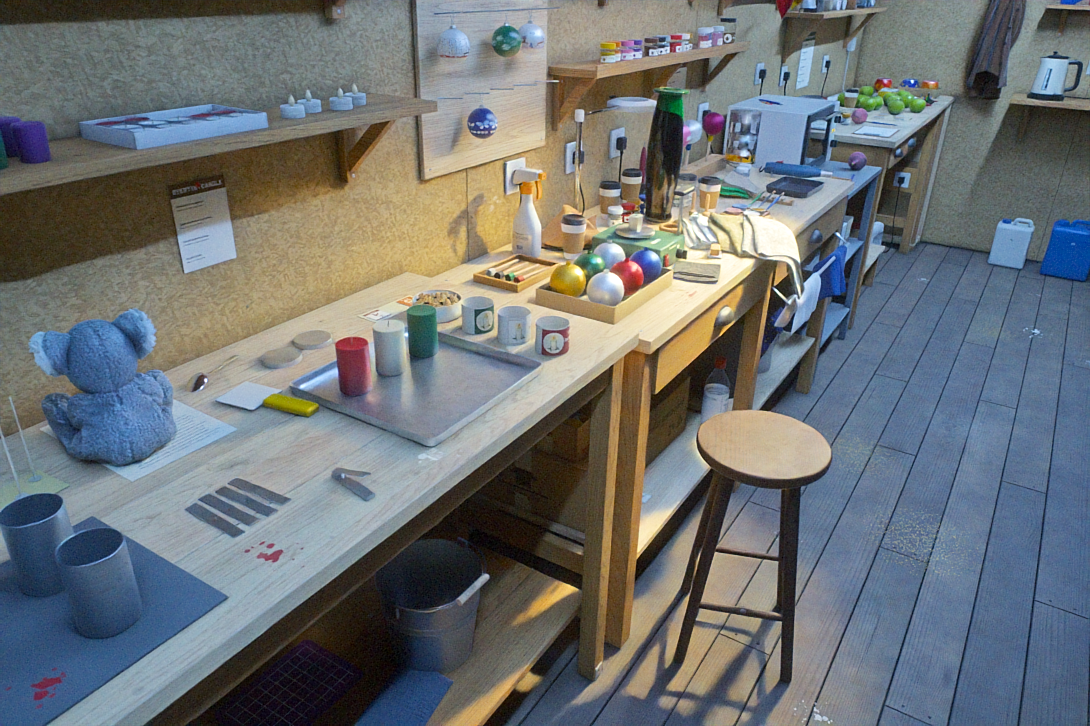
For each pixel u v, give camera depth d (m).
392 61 1.638
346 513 1.025
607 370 1.545
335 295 1.669
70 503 1.031
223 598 0.878
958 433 3.009
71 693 0.760
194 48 1.268
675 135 2.243
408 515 1.053
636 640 2.043
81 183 1.173
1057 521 2.533
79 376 1.069
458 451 1.162
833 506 2.579
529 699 1.871
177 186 1.300
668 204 2.337
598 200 2.548
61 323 1.200
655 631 2.074
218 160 1.355
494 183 2.047
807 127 3.045
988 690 1.924
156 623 0.843
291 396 1.298
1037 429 3.048
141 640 0.821
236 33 1.324
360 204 1.664
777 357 2.986
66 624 0.839
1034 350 3.698
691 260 2.079
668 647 2.024
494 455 1.259
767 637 2.063
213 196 1.361
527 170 1.979
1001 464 2.823
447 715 1.563
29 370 1.178
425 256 1.886
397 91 1.671
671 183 2.303
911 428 3.034
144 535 0.977
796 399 3.223
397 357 1.350
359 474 1.048
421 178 1.799
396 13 1.613
